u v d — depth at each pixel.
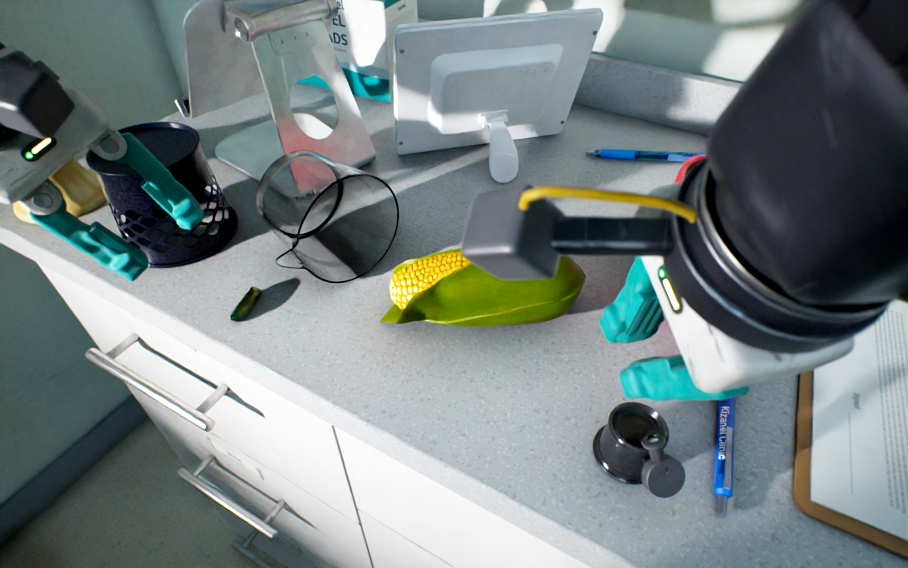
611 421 0.311
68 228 0.332
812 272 0.123
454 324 0.383
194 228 0.443
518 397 0.360
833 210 0.113
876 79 0.100
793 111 0.118
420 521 0.470
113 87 0.999
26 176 0.301
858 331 0.152
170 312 0.414
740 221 0.139
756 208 0.132
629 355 0.386
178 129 0.453
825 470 0.319
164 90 1.088
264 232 0.485
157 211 0.507
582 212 0.510
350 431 0.365
